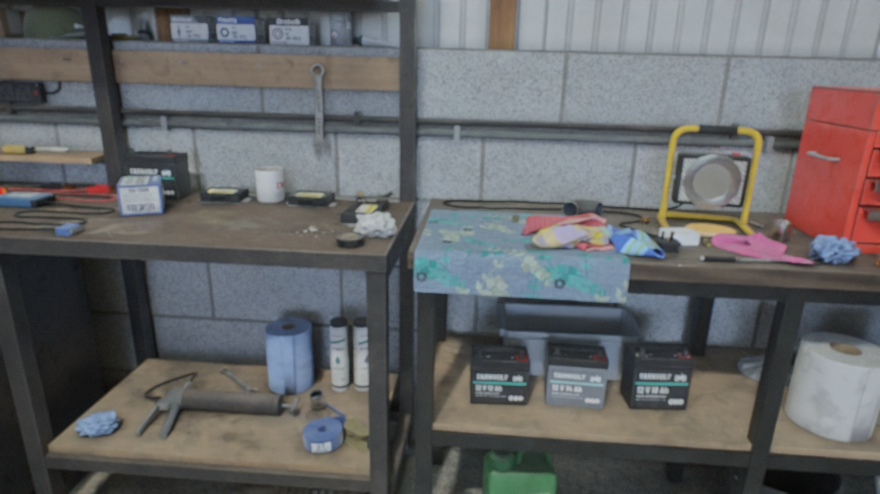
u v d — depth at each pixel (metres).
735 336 1.870
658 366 1.458
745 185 1.439
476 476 1.931
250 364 2.041
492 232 1.409
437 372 1.652
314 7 1.596
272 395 1.678
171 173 1.661
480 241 1.336
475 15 1.816
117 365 2.085
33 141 1.848
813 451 1.364
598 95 1.674
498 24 1.751
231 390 1.805
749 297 1.254
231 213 1.562
